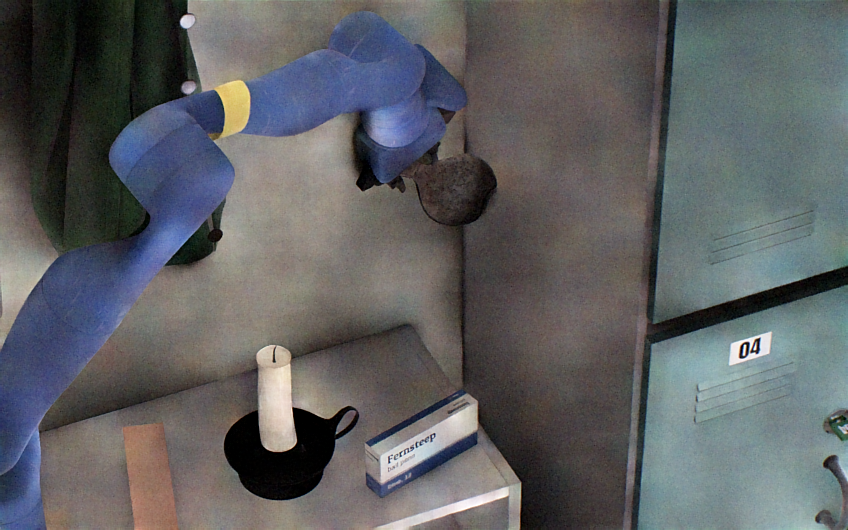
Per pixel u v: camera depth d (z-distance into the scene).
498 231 2.700
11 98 2.488
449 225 2.584
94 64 2.301
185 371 2.808
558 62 2.398
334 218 2.742
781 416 2.519
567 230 2.495
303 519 2.622
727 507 2.582
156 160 2.078
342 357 2.843
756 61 2.194
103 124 2.330
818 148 2.292
